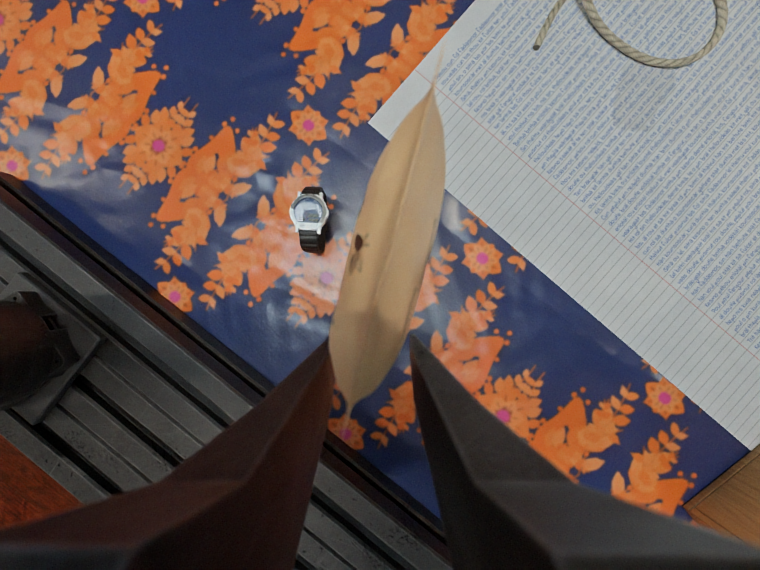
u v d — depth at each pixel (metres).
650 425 0.225
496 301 0.230
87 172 0.240
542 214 0.230
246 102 0.238
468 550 0.057
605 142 0.230
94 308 0.204
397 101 0.234
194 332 0.220
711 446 0.224
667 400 0.225
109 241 0.238
